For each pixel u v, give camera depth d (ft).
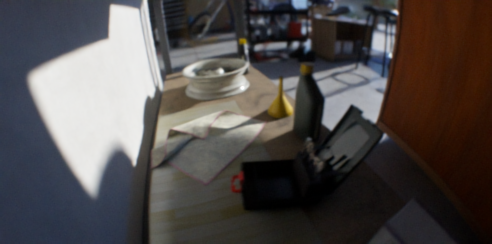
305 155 1.160
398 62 1.912
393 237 0.535
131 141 1.621
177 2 12.771
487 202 0.765
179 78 3.294
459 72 1.086
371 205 1.025
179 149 1.590
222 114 2.012
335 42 5.754
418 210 0.582
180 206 1.131
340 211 1.032
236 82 2.558
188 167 1.421
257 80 2.916
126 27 1.820
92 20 0.999
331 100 3.700
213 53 7.992
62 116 0.668
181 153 1.561
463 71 1.035
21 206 0.309
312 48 7.011
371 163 2.184
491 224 0.651
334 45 5.803
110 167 1.098
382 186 1.131
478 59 0.829
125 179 1.292
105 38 1.248
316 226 0.974
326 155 1.210
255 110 2.130
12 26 0.293
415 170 1.947
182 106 2.331
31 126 0.444
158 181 1.311
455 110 1.209
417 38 1.516
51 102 0.588
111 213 0.932
